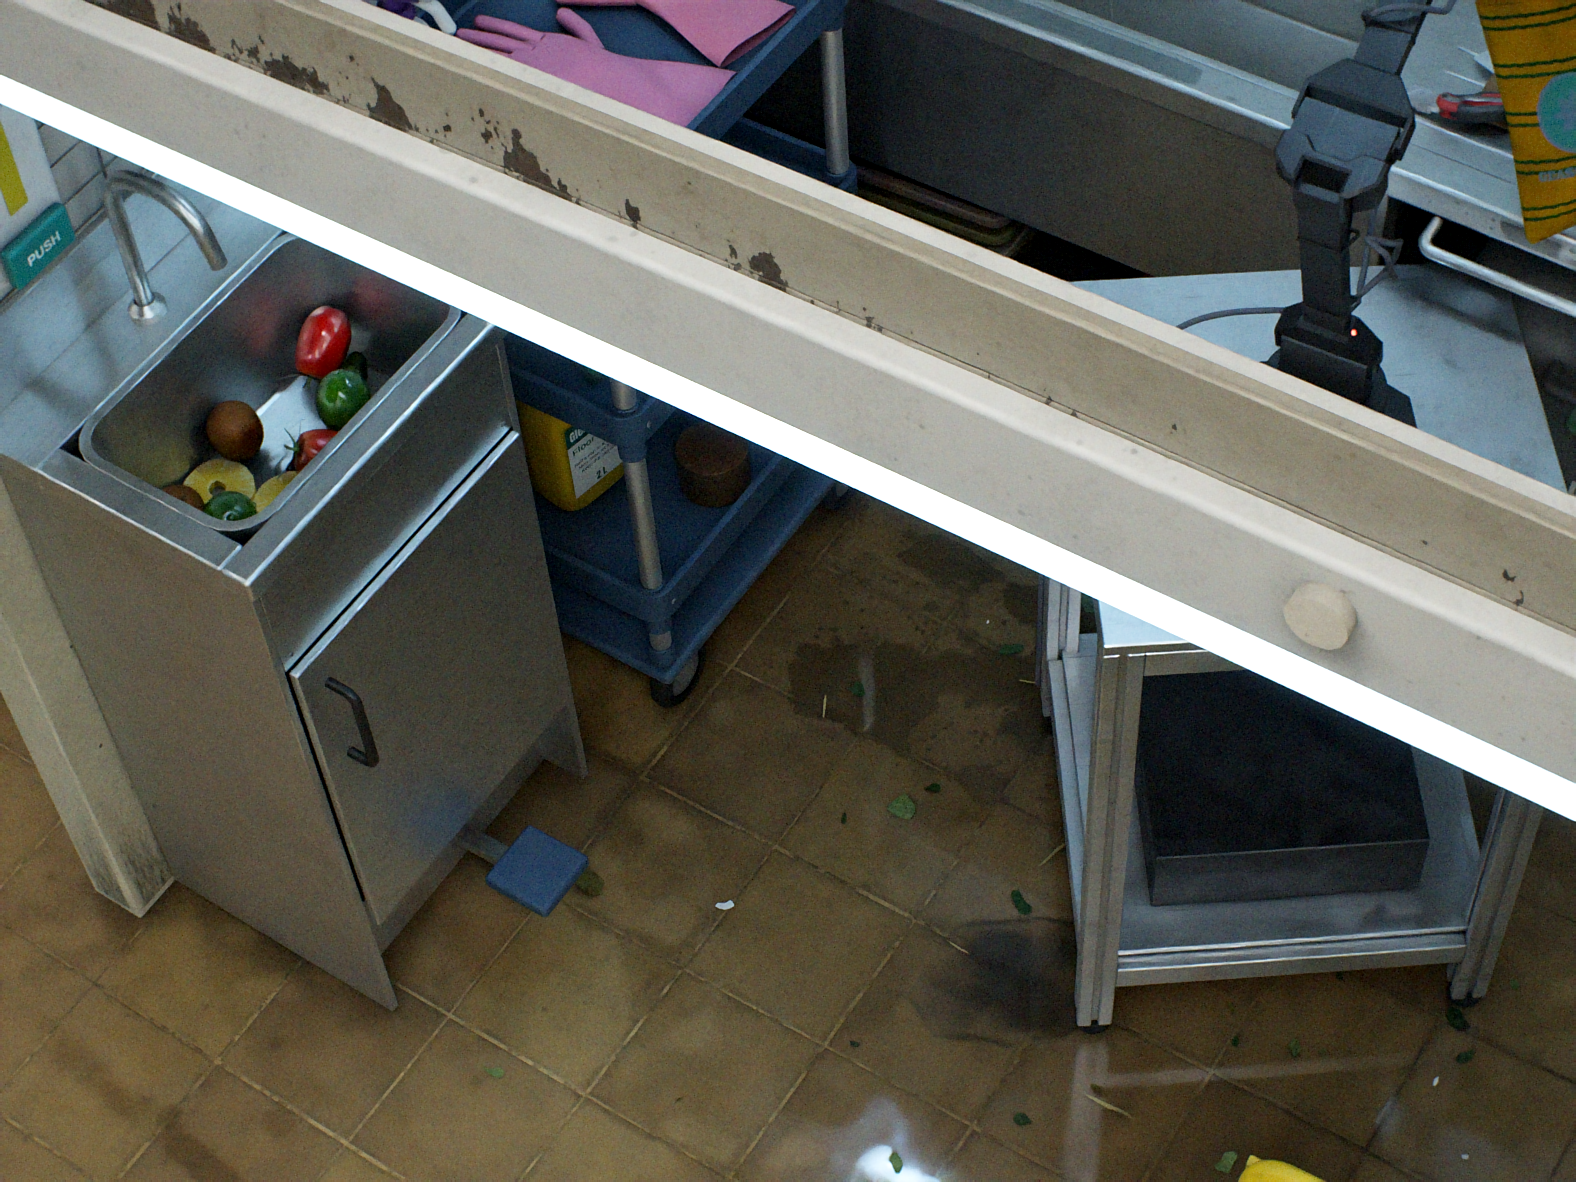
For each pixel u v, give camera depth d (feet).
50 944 10.496
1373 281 7.927
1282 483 2.492
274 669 8.435
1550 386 9.279
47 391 8.475
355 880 9.786
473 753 9.770
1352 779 9.660
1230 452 2.504
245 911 10.330
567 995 10.235
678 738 10.965
